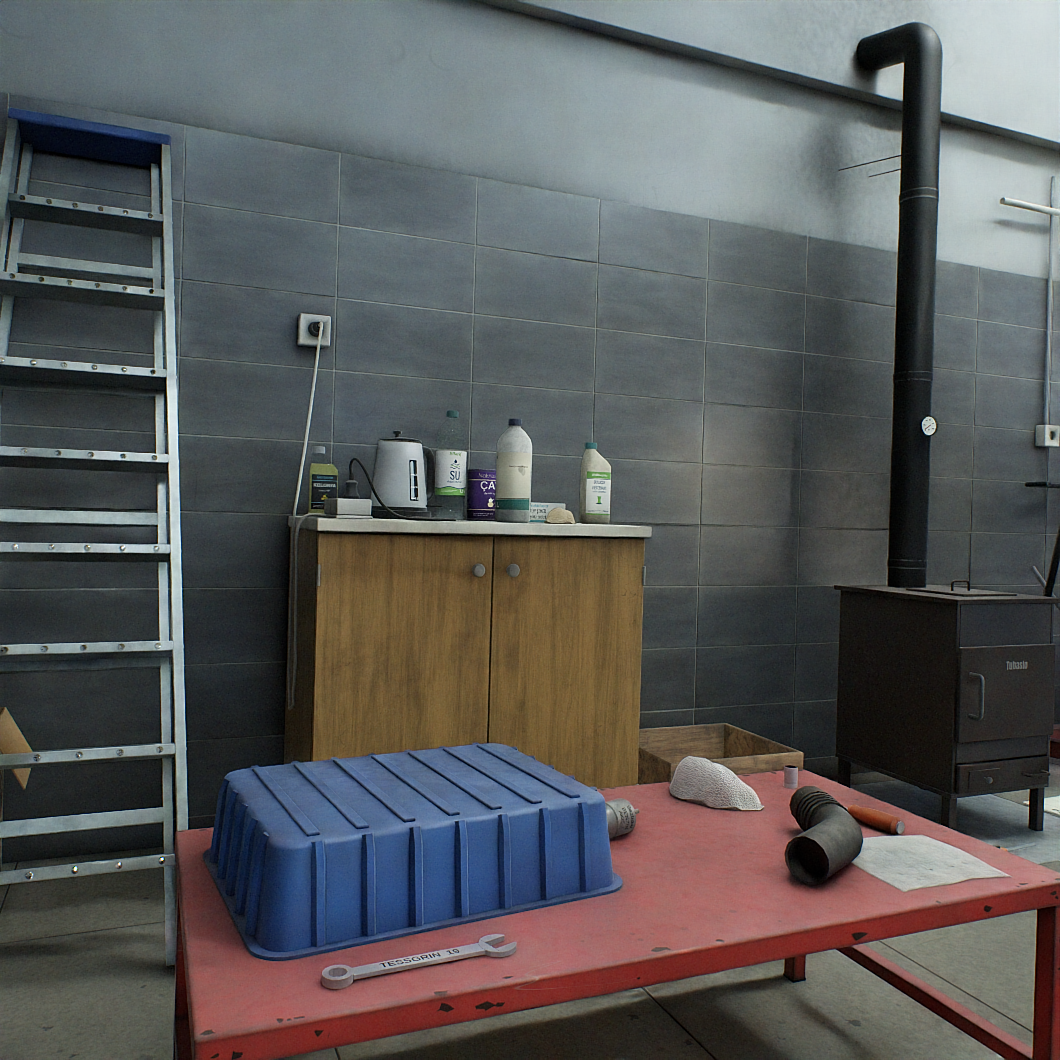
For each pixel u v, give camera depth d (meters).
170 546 2.015
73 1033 1.589
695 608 3.102
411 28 2.703
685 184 3.073
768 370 3.201
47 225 2.335
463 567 2.291
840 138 3.321
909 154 3.027
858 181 3.356
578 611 2.416
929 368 3.014
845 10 3.242
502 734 2.339
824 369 3.295
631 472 2.998
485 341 2.796
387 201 2.672
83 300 2.180
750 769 2.654
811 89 3.267
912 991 1.555
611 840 1.427
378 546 2.207
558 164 2.893
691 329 3.078
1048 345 3.707
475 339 2.783
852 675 3.011
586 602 2.424
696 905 1.196
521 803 1.216
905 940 2.036
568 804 1.222
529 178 2.856
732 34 3.062
